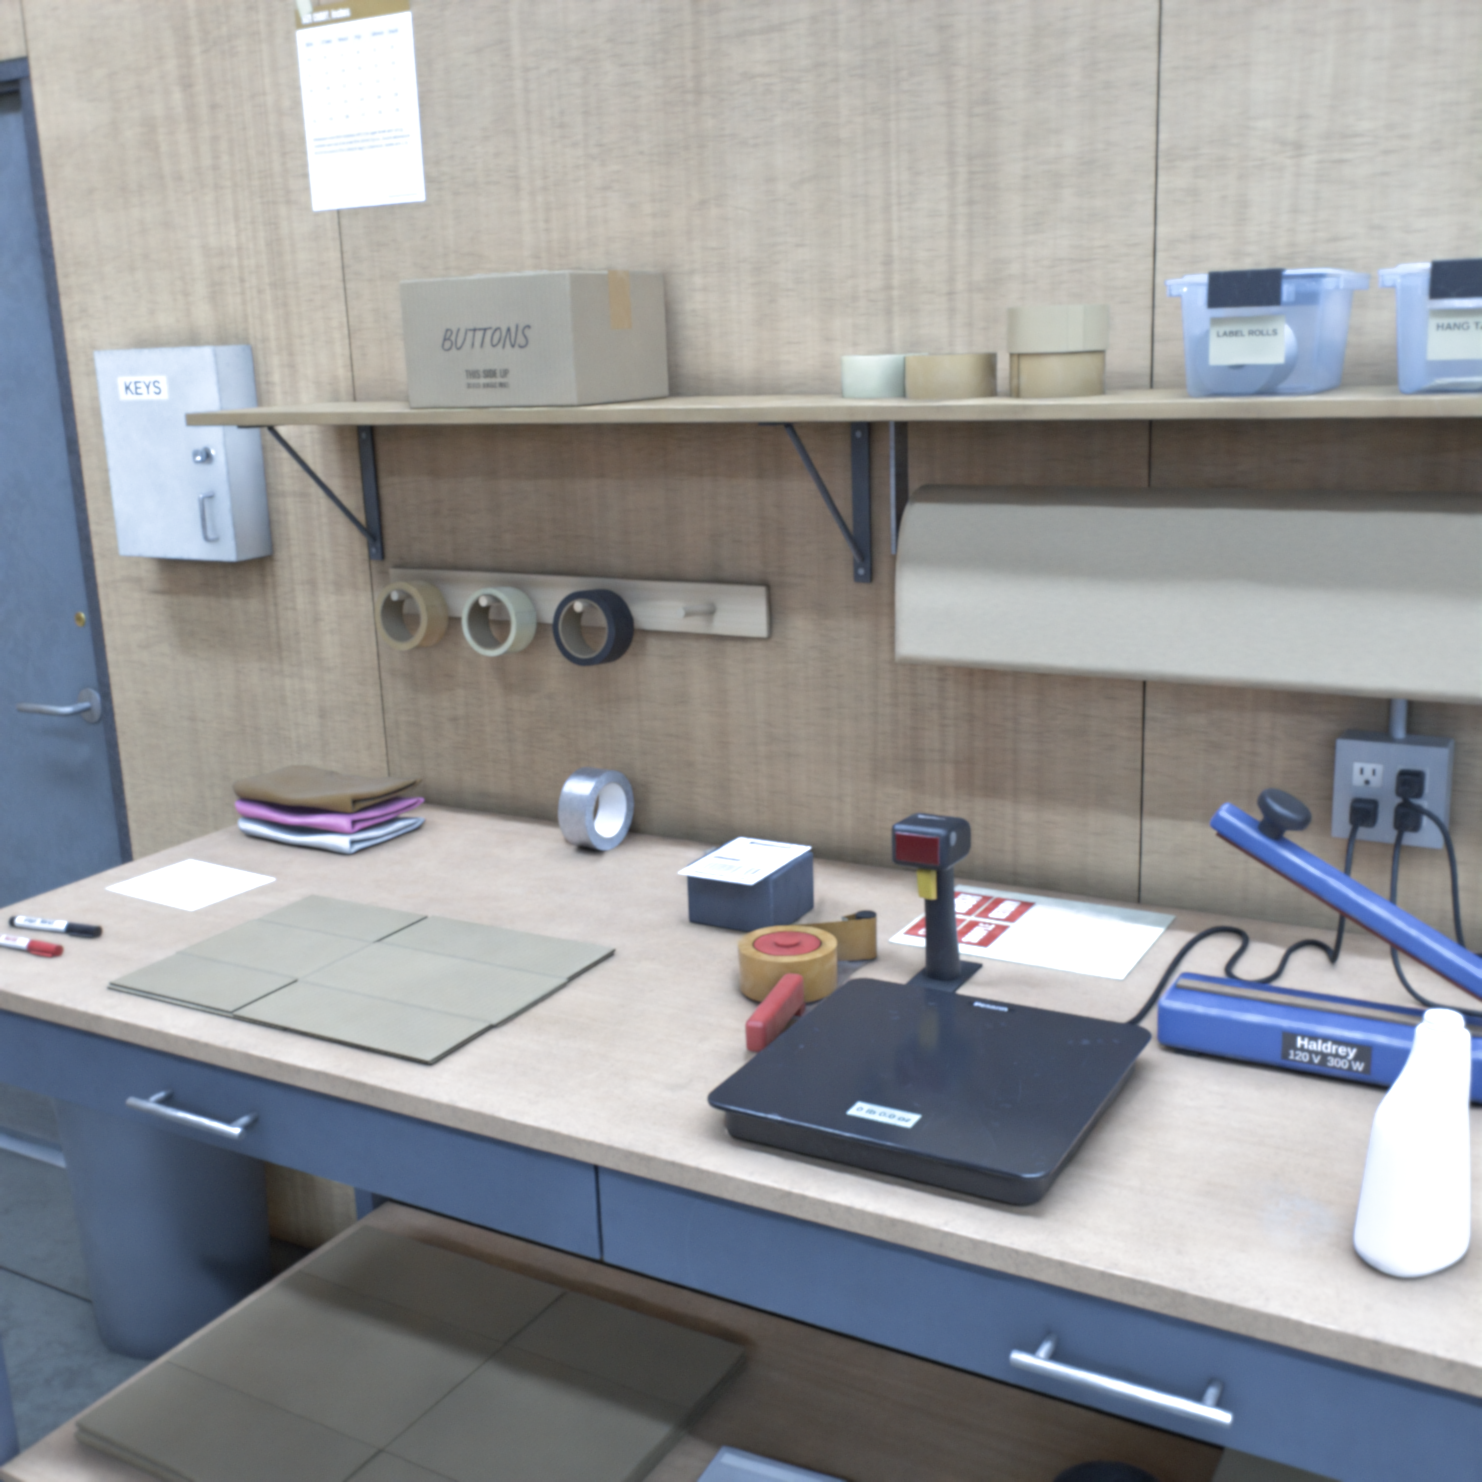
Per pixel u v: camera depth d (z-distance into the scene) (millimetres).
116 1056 1815
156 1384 2262
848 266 2030
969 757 2099
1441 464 1745
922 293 1990
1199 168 1799
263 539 2612
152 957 1949
